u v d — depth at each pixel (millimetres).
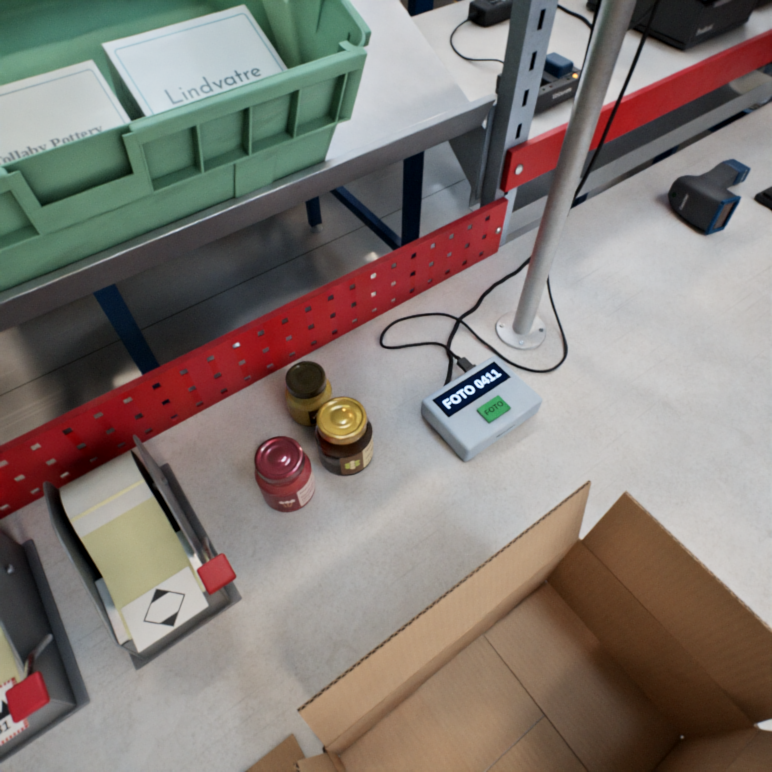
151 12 737
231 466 755
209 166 551
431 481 740
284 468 655
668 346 874
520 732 572
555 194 674
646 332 891
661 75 974
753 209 1071
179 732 576
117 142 461
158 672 609
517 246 1012
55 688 561
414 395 822
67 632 633
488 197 916
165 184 535
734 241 1017
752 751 432
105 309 1276
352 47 525
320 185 715
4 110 549
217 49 615
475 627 520
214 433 785
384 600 652
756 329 893
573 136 612
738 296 936
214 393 793
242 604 650
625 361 857
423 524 706
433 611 424
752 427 787
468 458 744
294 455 665
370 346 877
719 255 995
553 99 897
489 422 743
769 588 658
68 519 627
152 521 613
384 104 790
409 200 1646
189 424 794
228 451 768
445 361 858
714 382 833
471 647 619
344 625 636
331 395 770
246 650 621
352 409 697
